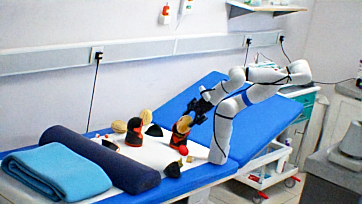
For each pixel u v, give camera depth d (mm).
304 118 4528
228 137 3189
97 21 3235
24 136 3097
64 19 3043
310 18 5260
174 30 3790
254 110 3699
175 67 3931
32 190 2563
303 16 5138
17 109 2998
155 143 3335
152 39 3578
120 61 3421
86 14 3153
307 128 4666
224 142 3187
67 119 3309
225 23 4216
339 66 5169
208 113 3688
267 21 4671
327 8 5159
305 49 5339
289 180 4767
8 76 2882
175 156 3220
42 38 2971
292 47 5163
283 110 3689
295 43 5184
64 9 3020
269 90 3036
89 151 2864
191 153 3301
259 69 2937
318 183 1195
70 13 3061
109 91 3506
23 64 2870
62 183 2511
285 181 4790
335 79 5207
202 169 3134
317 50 5272
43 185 2551
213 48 4115
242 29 4420
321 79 5287
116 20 3348
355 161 1167
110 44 3308
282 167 4643
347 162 1173
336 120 4749
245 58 4593
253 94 3074
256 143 3432
